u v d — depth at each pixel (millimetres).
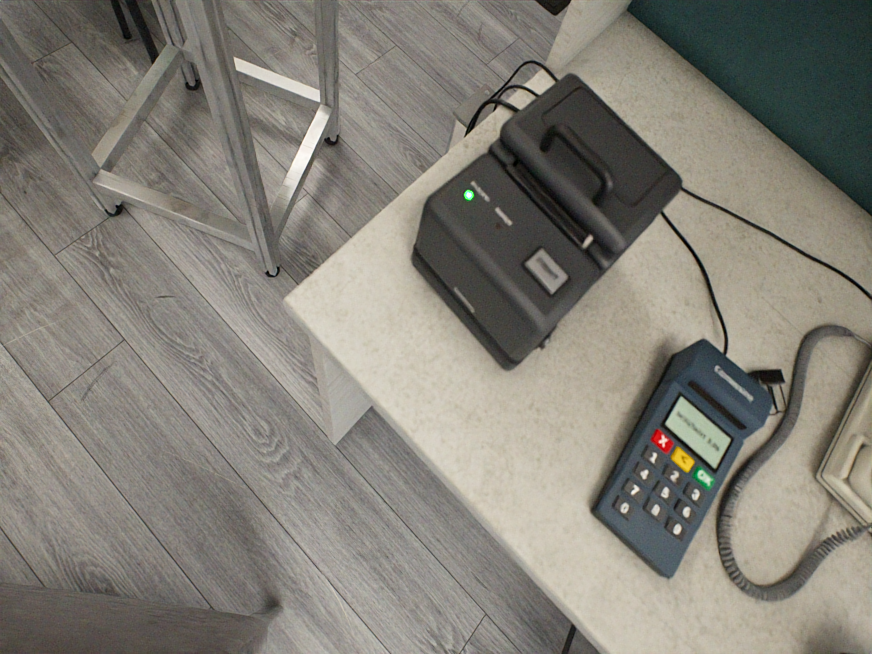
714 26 614
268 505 1068
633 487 419
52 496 1006
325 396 763
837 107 576
